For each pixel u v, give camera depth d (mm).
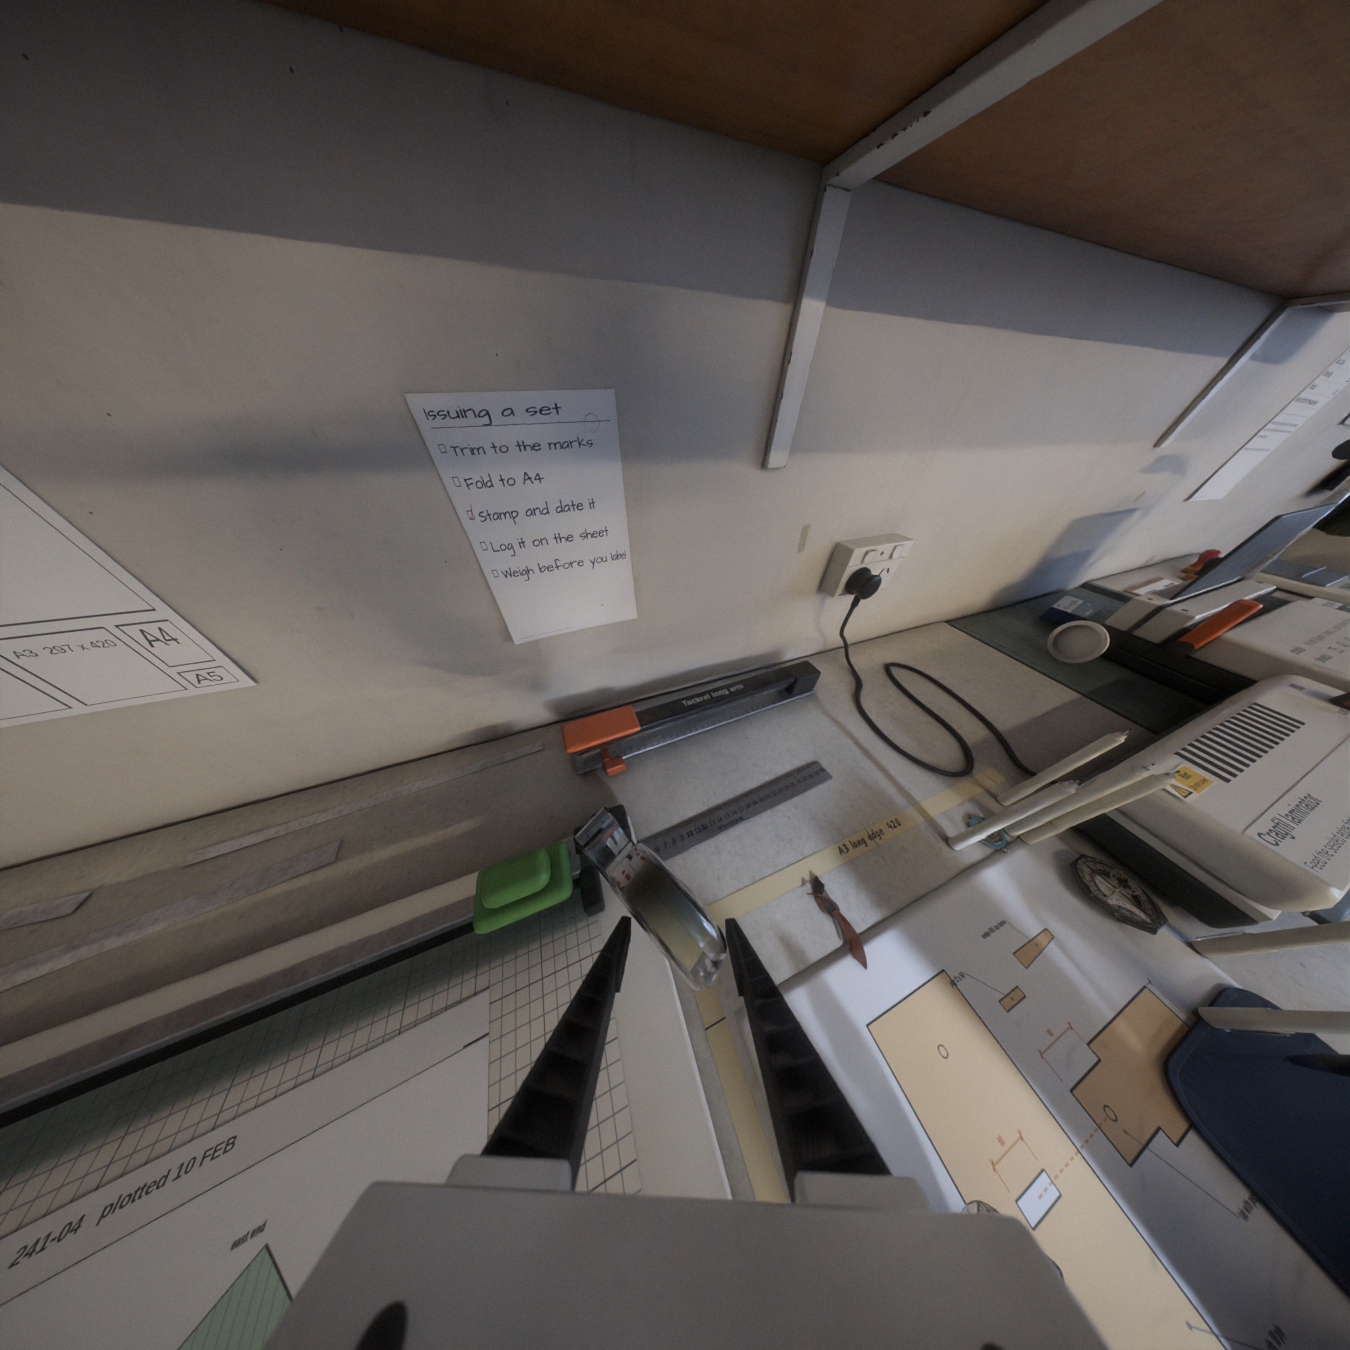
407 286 177
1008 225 259
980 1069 220
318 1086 198
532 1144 73
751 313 237
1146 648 534
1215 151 184
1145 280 335
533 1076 87
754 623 470
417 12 124
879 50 135
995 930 278
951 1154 195
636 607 375
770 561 403
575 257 191
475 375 208
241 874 302
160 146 133
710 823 344
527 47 136
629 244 195
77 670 229
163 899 286
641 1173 179
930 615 653
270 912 280
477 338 198
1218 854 263
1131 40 129
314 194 151
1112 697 504
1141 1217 181
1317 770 304
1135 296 343
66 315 149
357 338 182
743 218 205
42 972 249
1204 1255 173
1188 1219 180
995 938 274
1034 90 150
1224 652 470
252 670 273
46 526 185
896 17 123
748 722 454
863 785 382
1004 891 300
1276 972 260
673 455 282
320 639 276
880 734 436
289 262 160
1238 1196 186
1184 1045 227
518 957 246
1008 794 357
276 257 158
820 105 160
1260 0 116
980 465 425
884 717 465
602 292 204
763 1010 107
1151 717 473
